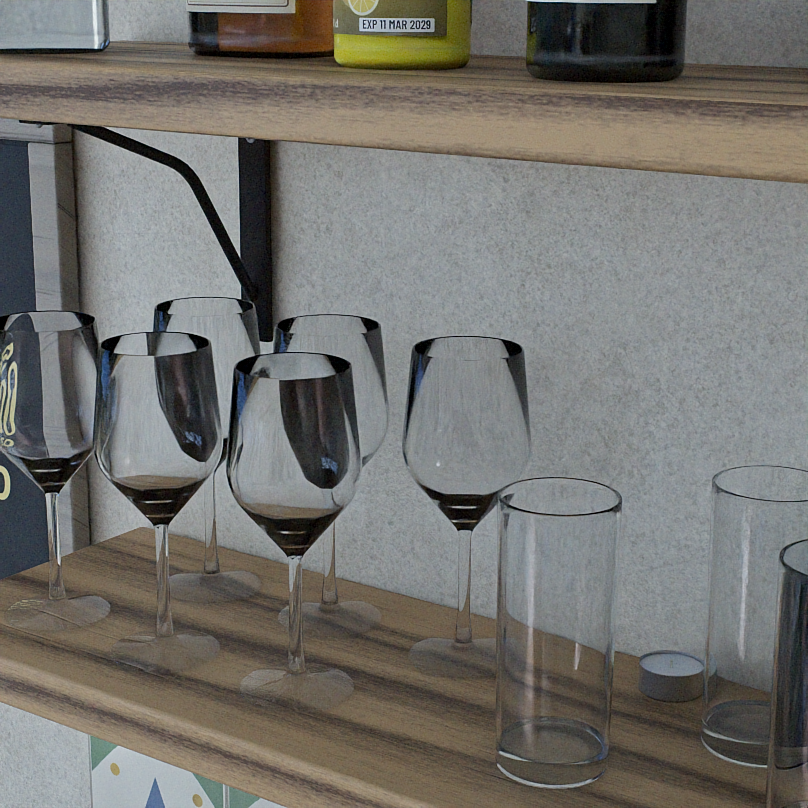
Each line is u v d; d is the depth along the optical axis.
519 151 0.725
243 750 0.903
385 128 0.763
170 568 1.162
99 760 1.326
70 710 0.982
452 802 0.838
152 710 0.942
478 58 0.951
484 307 1.037
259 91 0.801
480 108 0.731
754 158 0.663
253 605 1.096
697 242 0.944
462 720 0.930
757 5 0.894
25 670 0.999
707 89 0.715
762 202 0.916
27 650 1.021
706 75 0.810
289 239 1.117
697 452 0.972
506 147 0.728
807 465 0.933
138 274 1.205
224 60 0.913
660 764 0.880
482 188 1.020
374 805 0.856
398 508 1.110
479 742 0.904
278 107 0.797
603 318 0.989
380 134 0.766
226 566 1.167
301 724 0.924
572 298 0.999
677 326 0.962
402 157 1.049
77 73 0.869
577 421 1.015
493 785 0.856
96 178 1.210
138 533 1.233
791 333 0.922
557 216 0.993
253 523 1.191
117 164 1.194
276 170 1.111
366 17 0.830
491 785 0.856
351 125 0.774
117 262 1.215
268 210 1.114
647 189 0.955
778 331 0.926
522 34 0.981
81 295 1.244
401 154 1.049
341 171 1.079
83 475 1.272
